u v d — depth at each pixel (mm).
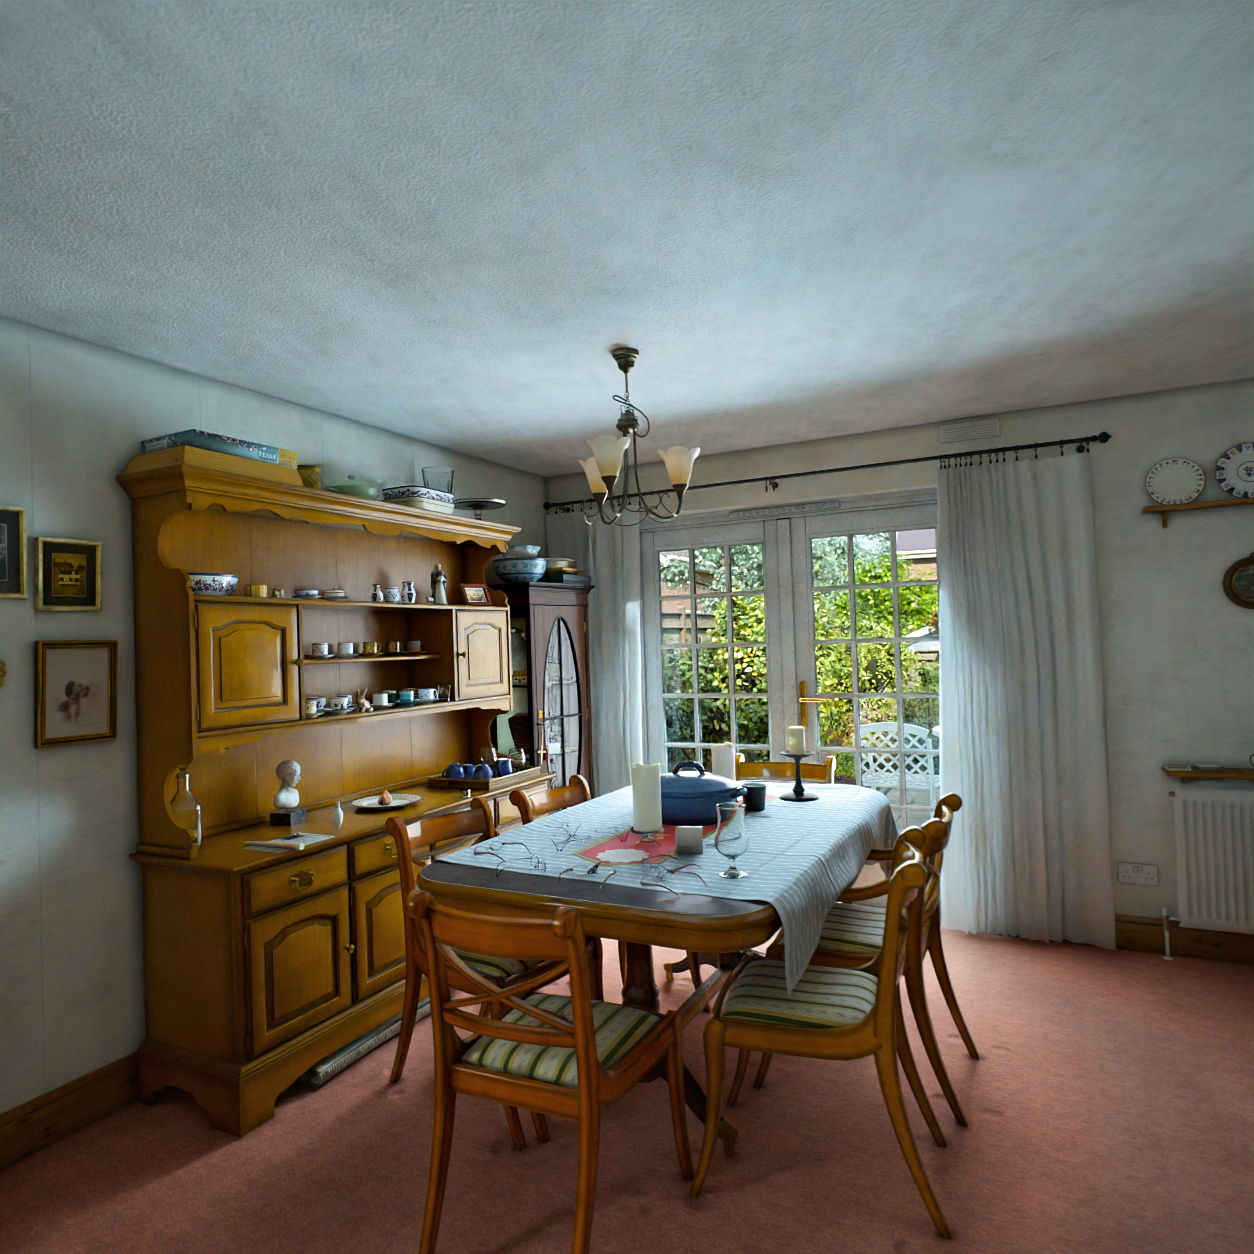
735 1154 2283
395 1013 3019
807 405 3626
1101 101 1594
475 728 4210
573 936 1719
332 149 1664
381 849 3014
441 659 3772
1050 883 3720
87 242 2002
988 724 3807
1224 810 3428
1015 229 2092
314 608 3317
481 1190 2168
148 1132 2484
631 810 3160
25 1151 2376
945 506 3892
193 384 2960
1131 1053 2751
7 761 2390
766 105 1572
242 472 2743
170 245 2030
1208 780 3510
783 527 4477
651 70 1465
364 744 3594
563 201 1889
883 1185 2134
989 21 1374
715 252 2163
